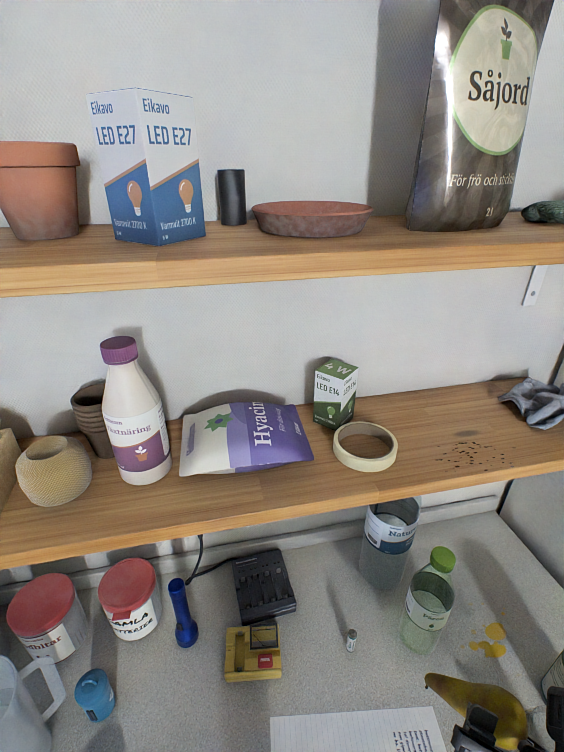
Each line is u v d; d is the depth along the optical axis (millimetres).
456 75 346
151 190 318
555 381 742
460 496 887
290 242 359
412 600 608
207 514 453
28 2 361
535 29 374
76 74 393
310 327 591
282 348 599
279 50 418
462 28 334
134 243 355
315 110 453
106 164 332
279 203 458
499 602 728
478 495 900
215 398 618
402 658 646
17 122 402
